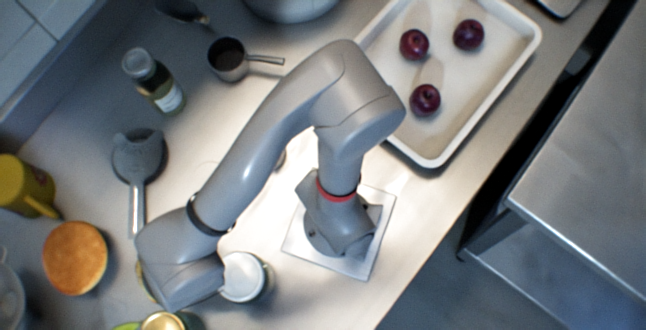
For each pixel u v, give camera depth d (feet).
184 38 3.234
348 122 1.356
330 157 1.682
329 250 2.813
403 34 3.025
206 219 1.539
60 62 2.966
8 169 2.717
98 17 3.008
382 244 2.895
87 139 3.096
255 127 1.391
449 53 3.139
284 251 2.868
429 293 5.574
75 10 2.917
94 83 3.184
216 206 1.498
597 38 5.003
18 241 2.956
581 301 4.862
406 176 2.982
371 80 1.392
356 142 1.389
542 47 3.148
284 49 3.192
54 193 3.010
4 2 2.464
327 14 3.240
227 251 2.911
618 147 2.983
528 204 2.921
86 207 2.994
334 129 1.376
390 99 1.387
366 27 3.065
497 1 3.085
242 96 3.127
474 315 5.503
